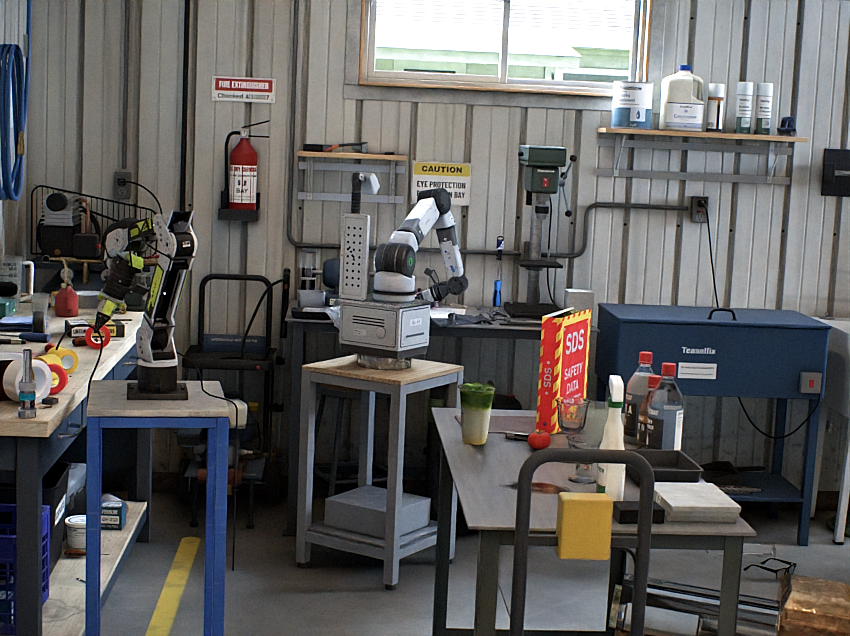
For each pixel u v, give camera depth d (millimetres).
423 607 4728
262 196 5860
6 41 5345
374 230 5907
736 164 5975
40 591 3298
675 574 5203
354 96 5819
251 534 5469
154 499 5900
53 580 4337
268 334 5871
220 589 3292
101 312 3438
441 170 5883
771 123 5940
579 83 5941
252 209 5765
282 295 5861
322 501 5992
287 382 5976
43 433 3186
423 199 5201
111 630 4380
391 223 5907
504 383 6031
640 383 3646
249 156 5719
